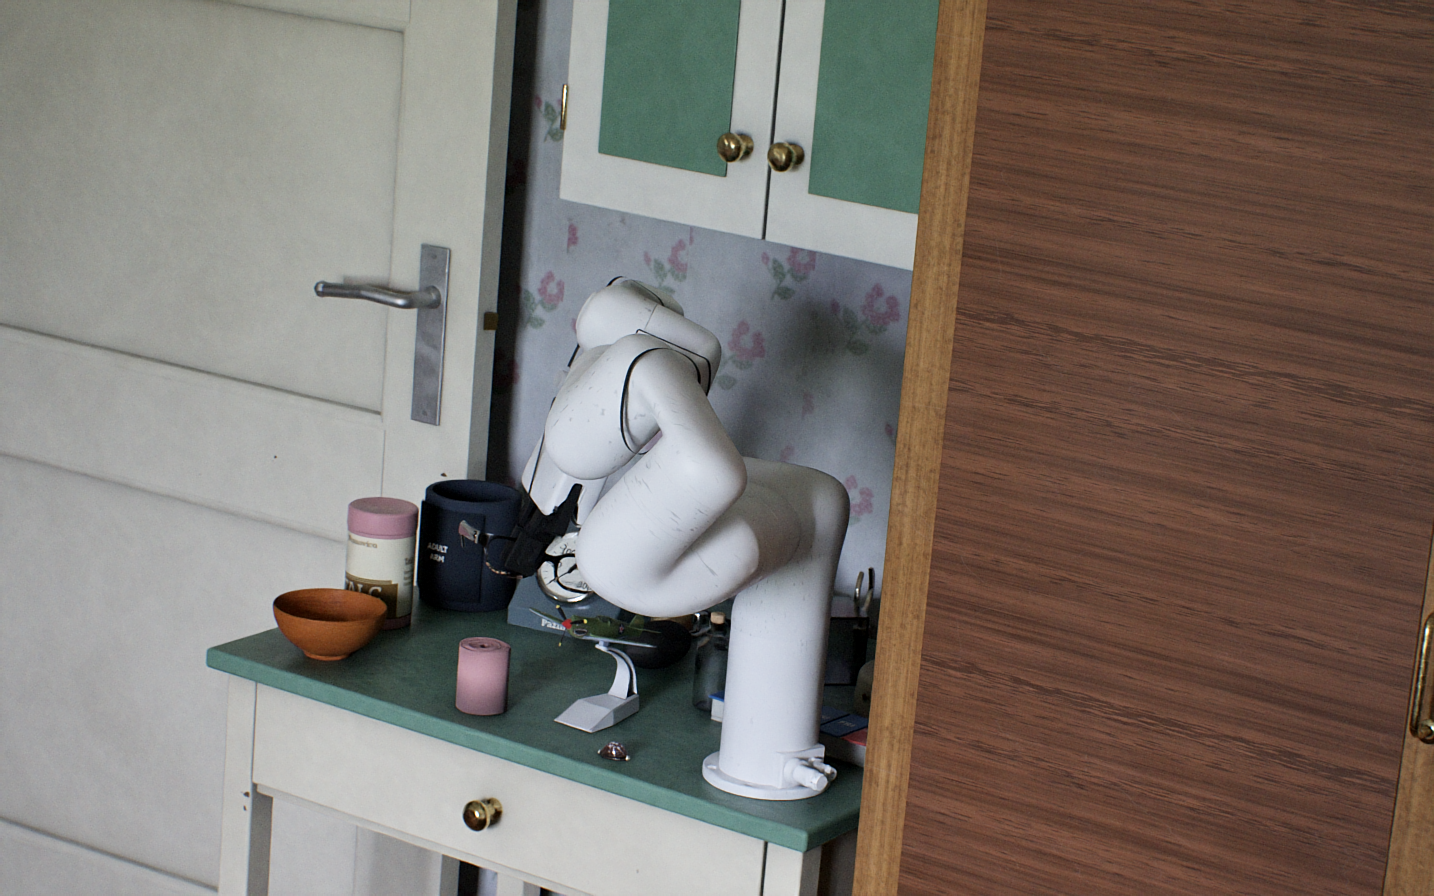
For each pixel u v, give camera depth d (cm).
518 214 397.8
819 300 376.7
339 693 345.3
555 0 389.8
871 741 312.6
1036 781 303.2
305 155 399.2
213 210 407.8
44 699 436.3
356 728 347.2
